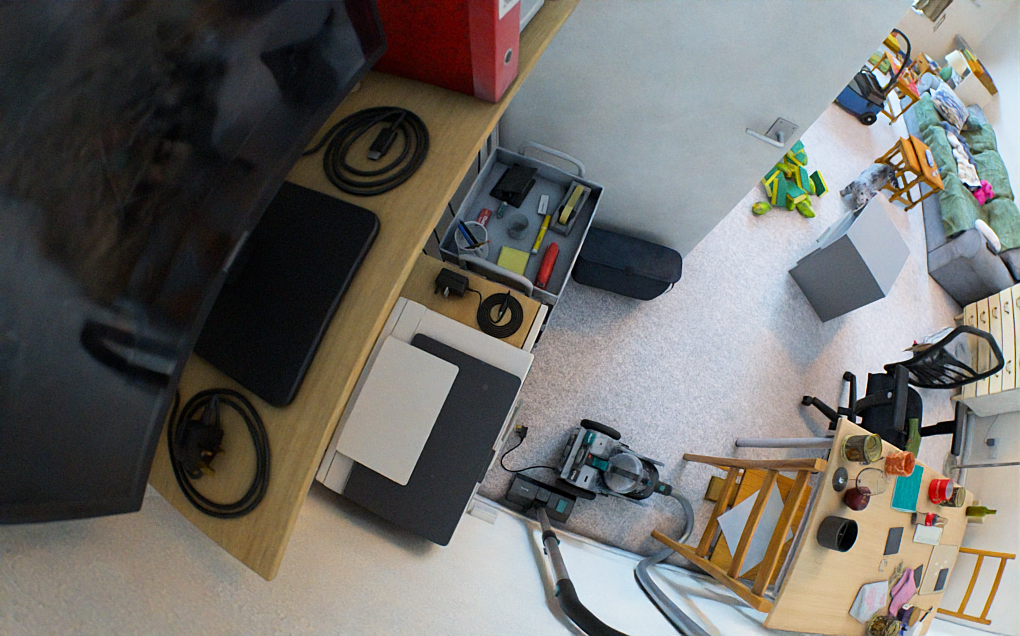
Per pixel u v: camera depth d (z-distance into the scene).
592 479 1.448
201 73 0.173
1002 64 1.031
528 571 0.918
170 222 0.208
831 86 0.641
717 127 0.944
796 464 0.857
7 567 0.103
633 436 1.689
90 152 0.125
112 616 0.172
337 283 0.385
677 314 1.809
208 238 0.250
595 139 1.161
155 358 0.234
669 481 1.644
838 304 1.637
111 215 0.158
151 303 0.216
